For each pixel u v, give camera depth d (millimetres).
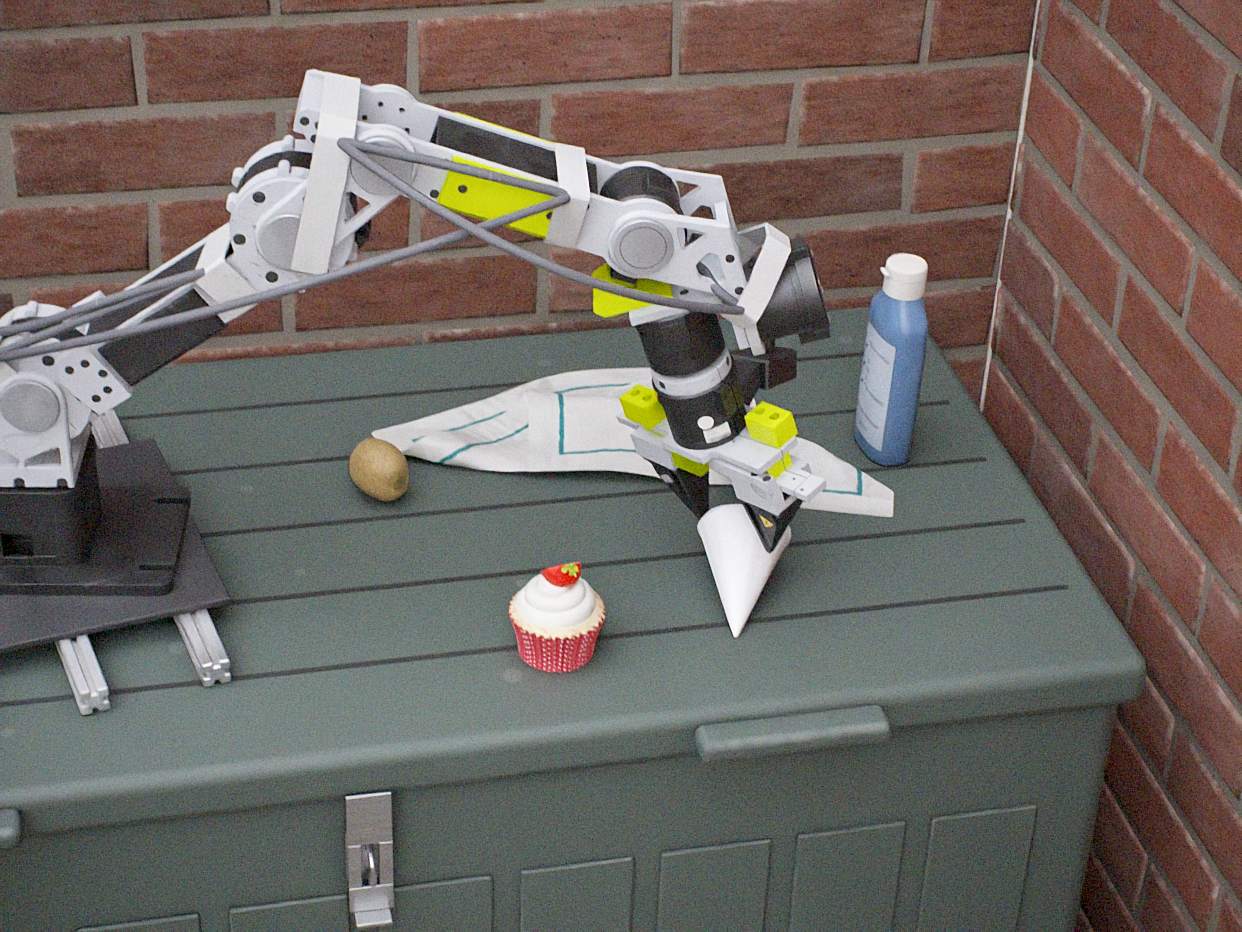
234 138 1953
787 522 1718
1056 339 2077
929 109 2085
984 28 2051
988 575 1799
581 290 2105
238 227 1573
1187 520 1851
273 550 1794
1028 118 2096
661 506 1862
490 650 1698
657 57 1997
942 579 1792
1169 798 1941
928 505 1876
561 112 2006
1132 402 1935
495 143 1590
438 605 1742
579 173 1584
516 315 2109
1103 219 1955
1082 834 1815
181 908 1652
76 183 1943
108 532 1744
